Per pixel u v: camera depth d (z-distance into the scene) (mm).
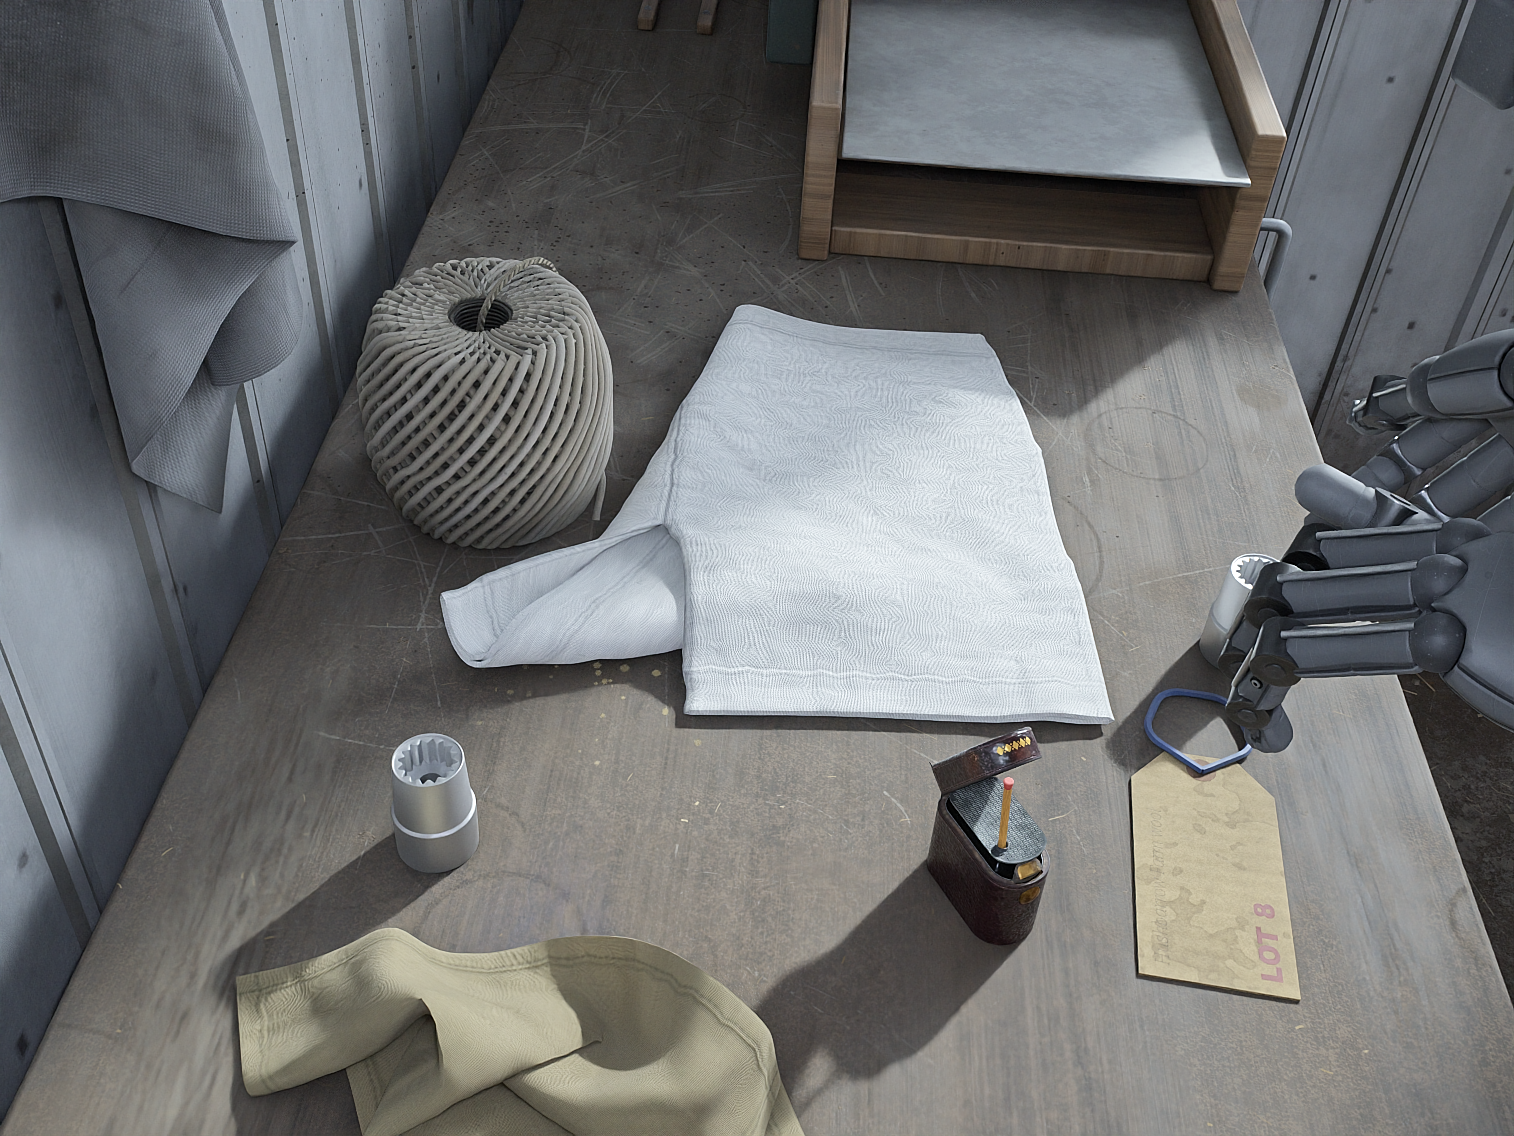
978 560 707
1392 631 370
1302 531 416
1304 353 1687
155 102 485
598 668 655
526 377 653
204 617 723
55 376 561
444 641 662
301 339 829
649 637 653
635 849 585
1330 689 669
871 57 936
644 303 871
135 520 635
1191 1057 532
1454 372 454
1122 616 697
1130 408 819
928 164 902
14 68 467
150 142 492
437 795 548
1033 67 937
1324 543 407
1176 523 749
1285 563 405
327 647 656
